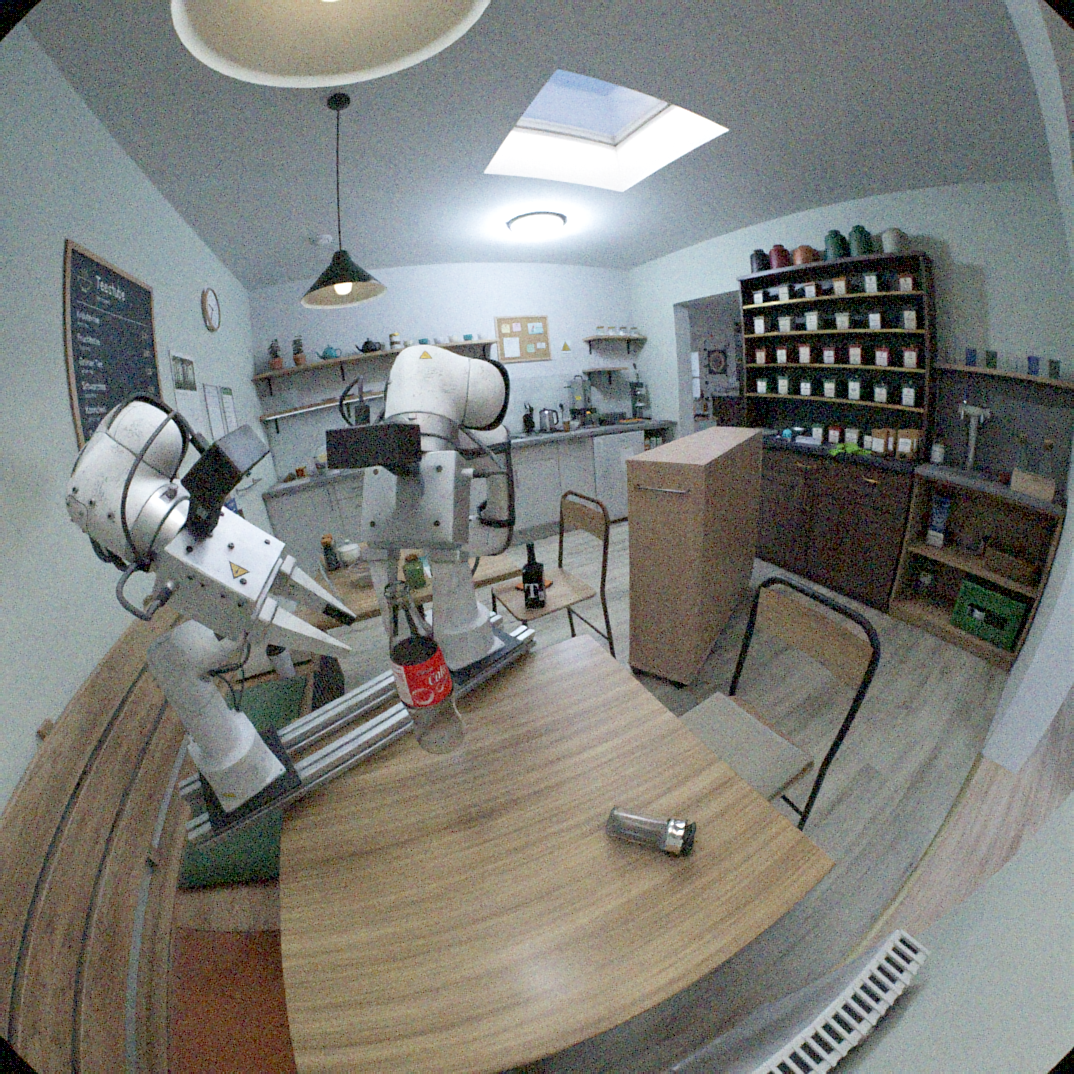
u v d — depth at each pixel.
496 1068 0.182
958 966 0.119
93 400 0.694
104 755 0.489
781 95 0.831
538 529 3.623
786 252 2.066
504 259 3.161
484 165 1.543
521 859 0.442
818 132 1.007
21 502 0.413
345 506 2.813
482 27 0.609
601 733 0.651
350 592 1.262
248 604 0.260
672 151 1.496
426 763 0.612
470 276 3.179
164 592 0.216
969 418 1.375
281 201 1.394
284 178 1.206
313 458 2.872
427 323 3.169
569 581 1.826
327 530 2.802
